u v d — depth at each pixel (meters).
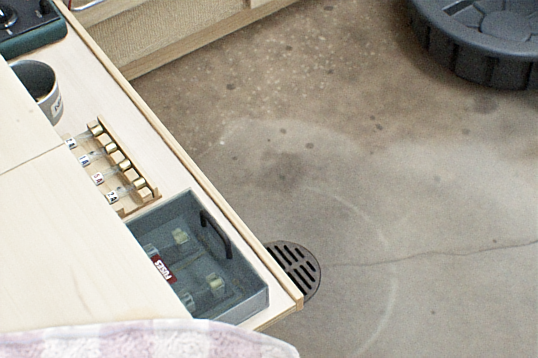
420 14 1.931
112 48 1.885
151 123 0.965
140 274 0.507
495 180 1.864
